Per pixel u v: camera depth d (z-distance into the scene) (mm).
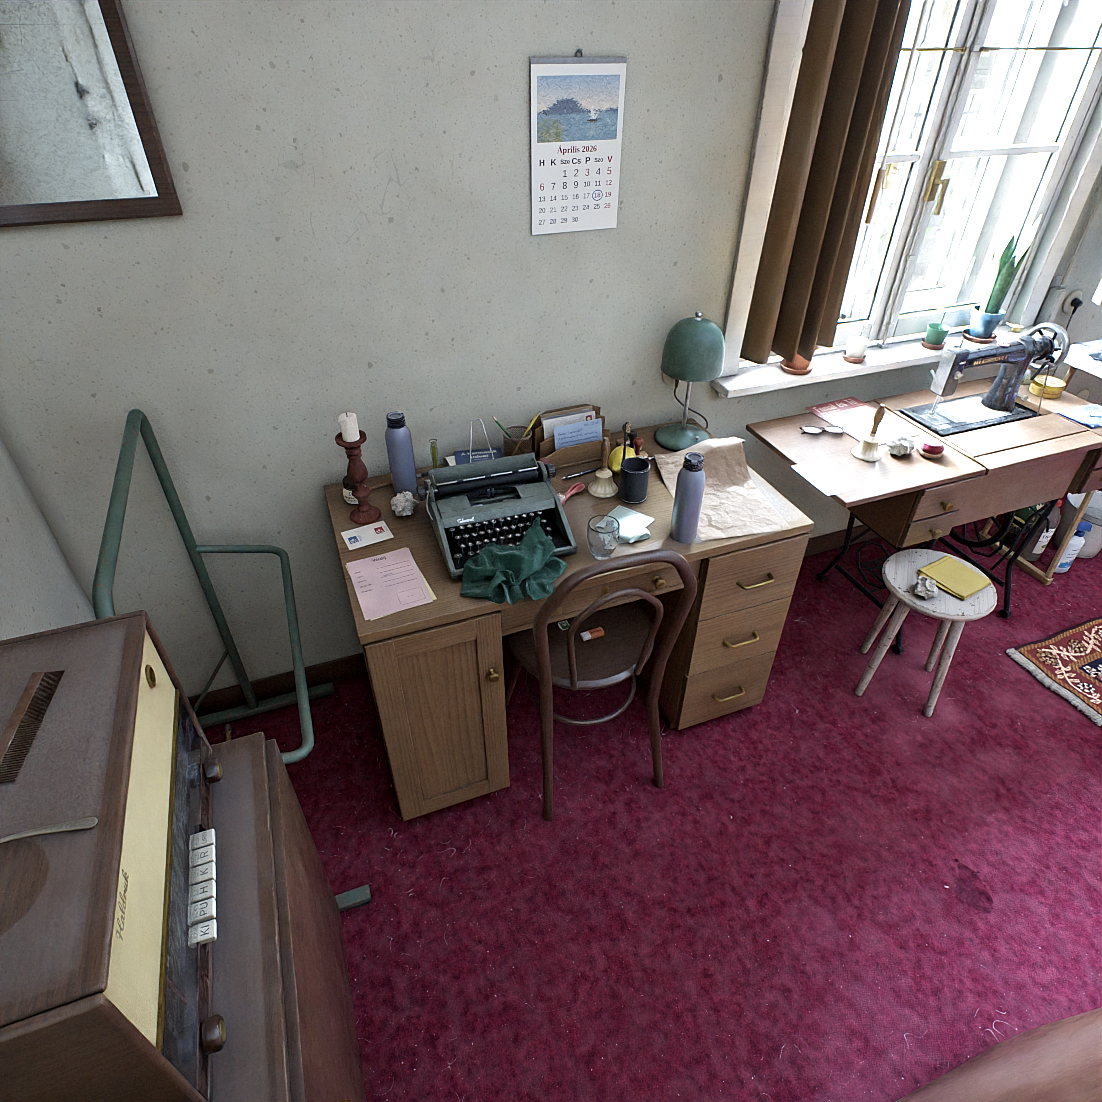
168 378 1613
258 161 1438
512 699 2281
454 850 1870
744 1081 1473
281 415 1760
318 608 2146
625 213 1785
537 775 2056
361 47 1392
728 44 1642
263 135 1416
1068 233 2377
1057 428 2179
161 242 1457
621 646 1846
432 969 1638
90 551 1781
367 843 1883
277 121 1411
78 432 1609
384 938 1691
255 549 1885
